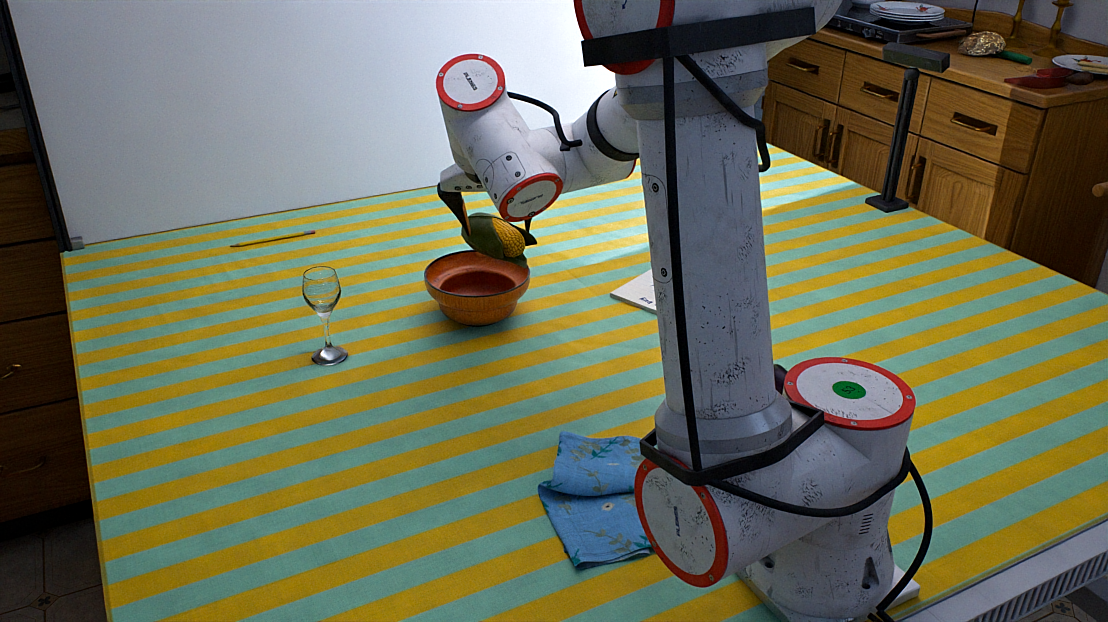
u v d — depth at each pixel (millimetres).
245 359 1307
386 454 1119
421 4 1741
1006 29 2634
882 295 1503
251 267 1568
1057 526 1019
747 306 715
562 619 894
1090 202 2382
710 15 641
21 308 1712
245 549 974
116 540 983
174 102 1610
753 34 657
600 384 1261
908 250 1659
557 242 1673
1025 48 2534
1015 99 2179
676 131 678
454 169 1213
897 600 908
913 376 1288
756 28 658
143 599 911
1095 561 997
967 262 1617
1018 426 1185
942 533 1007
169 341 1349
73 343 1341
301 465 1099
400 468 1096
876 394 838
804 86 2837
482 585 932
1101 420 1199
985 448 1143
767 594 903
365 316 1422
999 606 923
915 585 919
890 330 1402
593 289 1510
